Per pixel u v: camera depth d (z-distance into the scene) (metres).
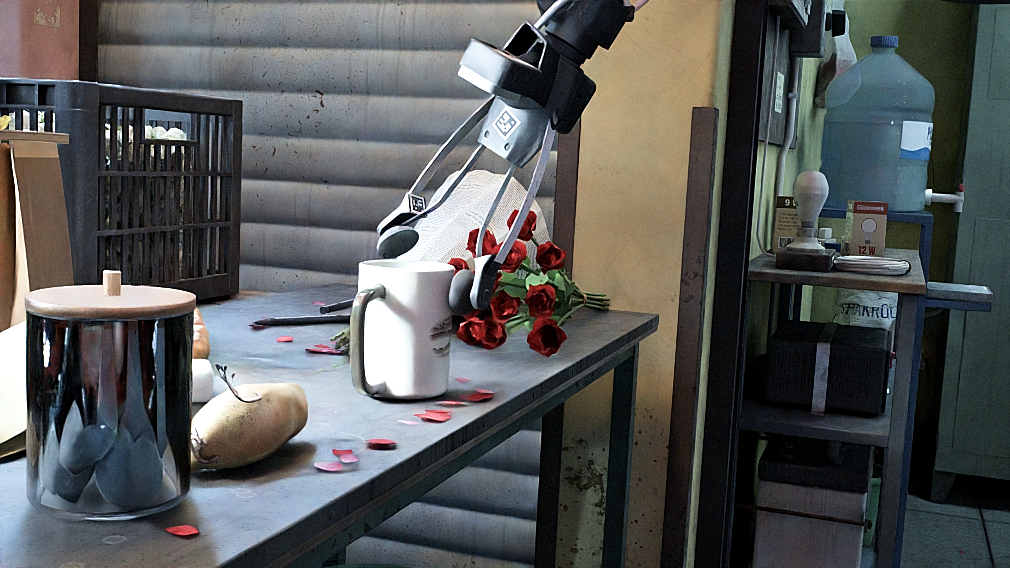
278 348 1.150
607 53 1.592
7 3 1.939
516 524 1.888
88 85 1.296
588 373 1.217
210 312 1.368
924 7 3.651
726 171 1.675
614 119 1.598
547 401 1.155
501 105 0.943
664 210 1.586
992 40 3.164
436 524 1.936
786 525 2.017
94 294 0.627
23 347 0.793
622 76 1.588
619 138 1.598
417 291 0.921
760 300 2.320
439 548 1.946
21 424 0.726
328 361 1.094
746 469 2.349
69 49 2.044
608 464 1.557
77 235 1.306
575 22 0.920
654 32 1.567
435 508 1.939
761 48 1.708
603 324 1.436
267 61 1.963
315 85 1.938
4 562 0.542
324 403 0.913
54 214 0.983
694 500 1.694
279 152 1.972
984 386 3.254
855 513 1.974
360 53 1.906
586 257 1.631
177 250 1.497
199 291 1.551
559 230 1.638
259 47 1.974
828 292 3.837
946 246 3.697
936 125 3.672
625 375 1.536
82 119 1.293
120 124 1.685
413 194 0.991
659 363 1.609
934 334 3.735
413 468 0.775
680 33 1.555
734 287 1.688
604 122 1.603
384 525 1.970
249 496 0.663
